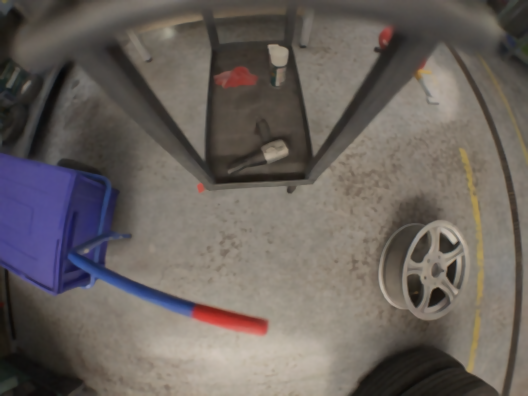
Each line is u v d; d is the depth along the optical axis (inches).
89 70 6.38
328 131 38.28
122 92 8.32
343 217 34.58
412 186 35.52
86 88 43.43
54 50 2.30
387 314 30.22
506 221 32.60
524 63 51.22
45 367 26.01
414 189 35.38
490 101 41.56
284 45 35.80
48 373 24.27
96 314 30.75
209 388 27.67
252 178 30.62
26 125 31.93
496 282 29.22
